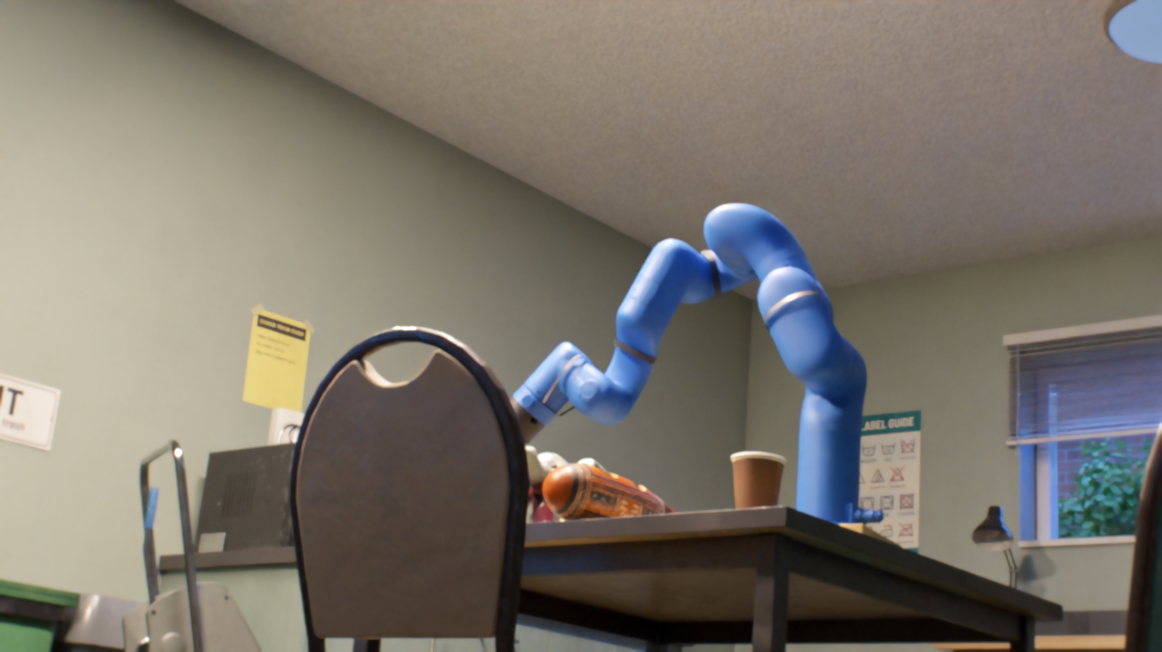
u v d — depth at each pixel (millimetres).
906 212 5676
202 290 4522
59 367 4134
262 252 4711
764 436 6513
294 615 3914
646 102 4979
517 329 5553
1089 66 4524
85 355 4199
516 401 2710
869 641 2965
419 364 5157
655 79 4820
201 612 3341
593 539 2380
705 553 2277
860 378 2509
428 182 5301
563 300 5770
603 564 2388
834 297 6491
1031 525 5778
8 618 3550
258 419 4617
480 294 5428
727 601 2909
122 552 4208
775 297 2487
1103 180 5274
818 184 5496
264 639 3959
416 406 2155
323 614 2220
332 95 5014
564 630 4638
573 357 2696
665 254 2684
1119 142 4986
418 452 2145
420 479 2138
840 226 5856
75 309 4194
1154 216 5532
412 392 2161
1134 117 4811
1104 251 5801
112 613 3746
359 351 2231
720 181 5539
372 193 5094
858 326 6378
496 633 2042
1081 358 5823
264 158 4764
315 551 2241
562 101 5020
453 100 5077
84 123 4291
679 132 5175
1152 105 4726
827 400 2498
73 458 4131
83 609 3710
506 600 2037
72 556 4092
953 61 4560
